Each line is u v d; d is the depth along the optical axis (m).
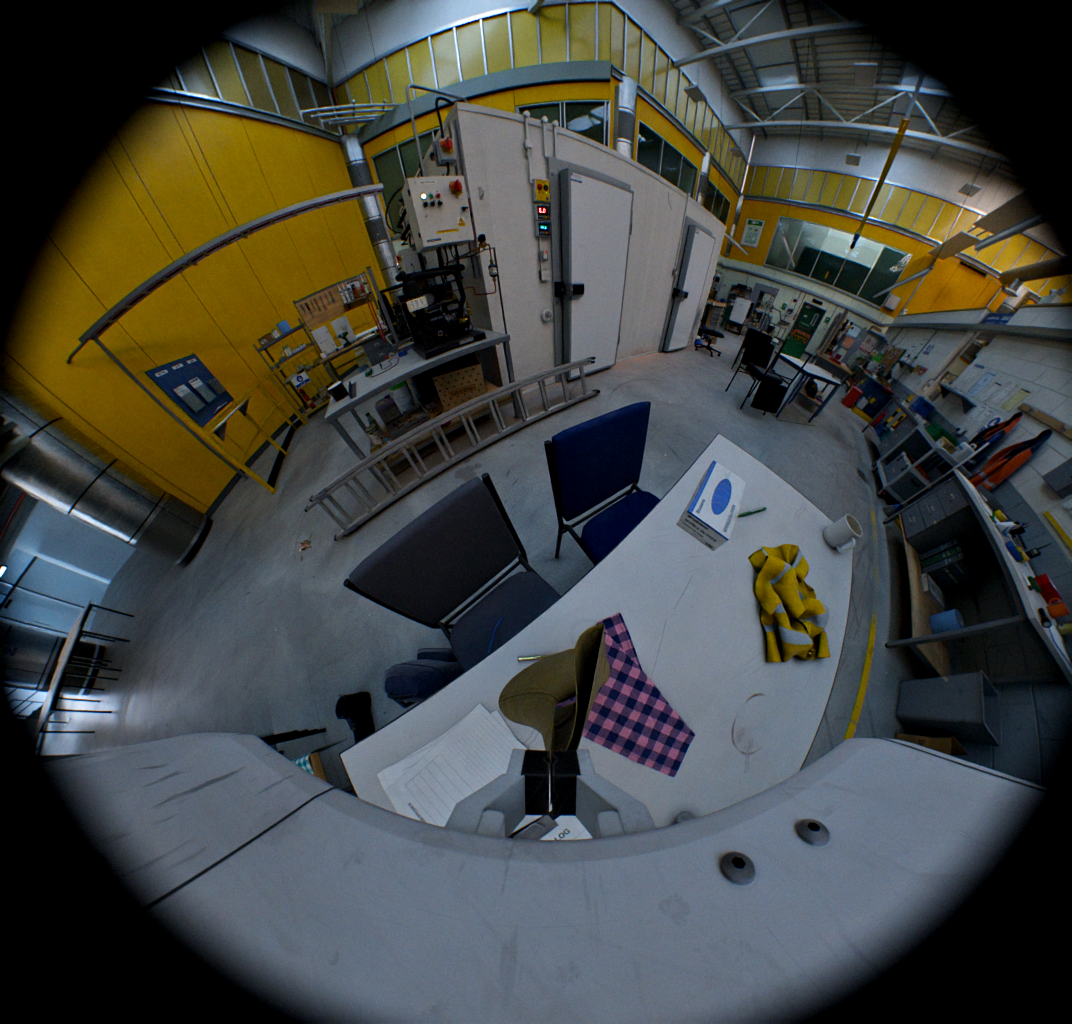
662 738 0.260
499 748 0.266
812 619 0.302
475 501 0.518
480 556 0.622
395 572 0.441
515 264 1.253
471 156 0.526
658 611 0.401
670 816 0.173
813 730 0.194
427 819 0.174
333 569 1.199
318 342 2.075
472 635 0.605
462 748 0.262
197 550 1.223
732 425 1.955
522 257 1.233
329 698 0.728
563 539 1.304
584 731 0.284
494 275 1.035
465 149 0.479
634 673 0.332
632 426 0.700
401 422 1.580
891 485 1.175
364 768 0.213
